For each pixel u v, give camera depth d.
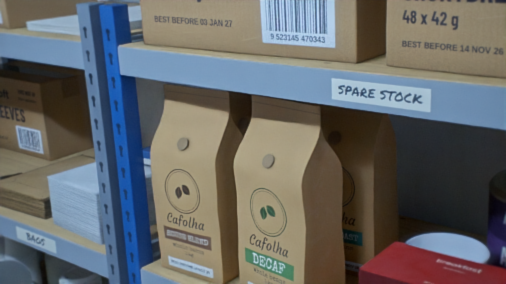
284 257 1.059
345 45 0.912
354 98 0.877
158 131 1.192
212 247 1.162
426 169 1.392
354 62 0.910
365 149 1.114
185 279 1.205
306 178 1.008
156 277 1.229
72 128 1.891
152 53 1.095
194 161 1.136
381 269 0.946
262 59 0.974
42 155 1.874
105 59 1.170
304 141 1.023
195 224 1.168
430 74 0.829
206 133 1.137
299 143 1.027
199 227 1.165
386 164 1.151
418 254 0.983
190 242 1.189
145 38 1.134
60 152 1.876
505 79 0.785
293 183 1.008
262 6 0.975
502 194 1.082
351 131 1.133
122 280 1.306
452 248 1.115
